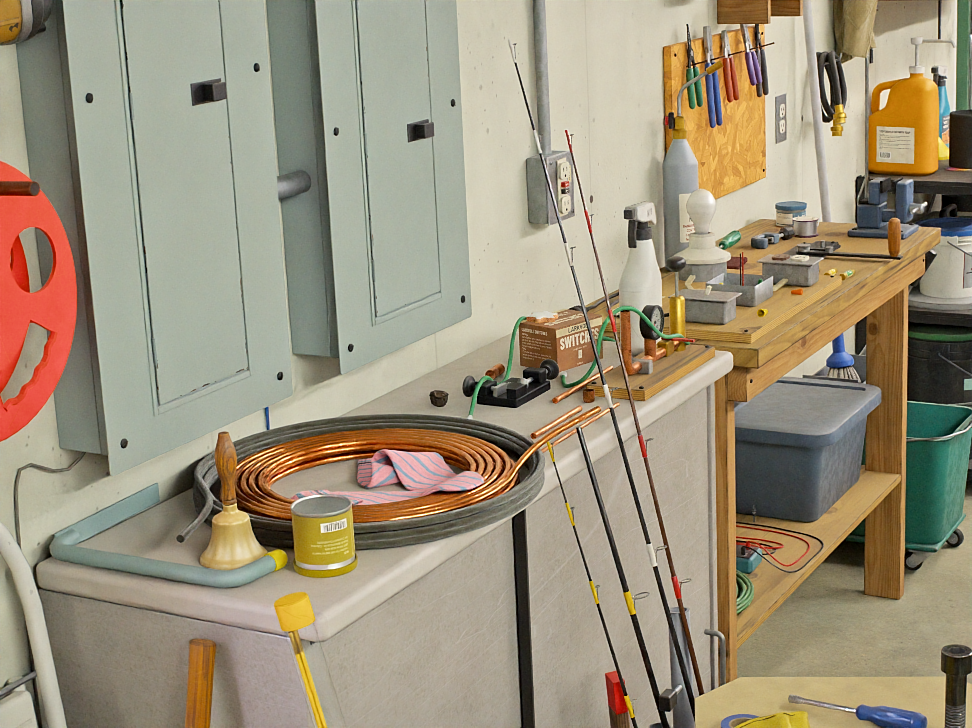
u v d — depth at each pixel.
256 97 2.373
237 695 2.089
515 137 3.214
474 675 2.445
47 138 2.124
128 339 2.189
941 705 2.451
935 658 3.991
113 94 2.127
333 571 2.101
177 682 2.132
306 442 2.537
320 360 2.732
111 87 2.123
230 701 2.097
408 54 2.689
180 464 2.455
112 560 2.141
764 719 2.302
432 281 2.806
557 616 2.608
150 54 2.176
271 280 2.438
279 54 2.545
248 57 2.351
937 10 5.532
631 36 3.604
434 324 2.828
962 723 2.309
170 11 2.201
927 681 2.526
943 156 5.190
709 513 3.099
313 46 2.514
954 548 4.633
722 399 3.205
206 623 2.085
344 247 2.587
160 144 2.207
